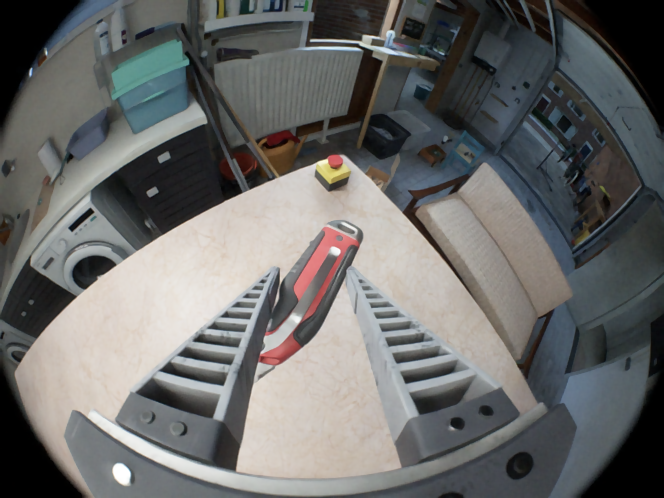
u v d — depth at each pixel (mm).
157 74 500
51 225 389
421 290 509
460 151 2050
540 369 1319
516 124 2332
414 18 1256
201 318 394
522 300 1151
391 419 52
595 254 1729
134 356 312
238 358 60
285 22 926
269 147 1704
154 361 324
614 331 1415
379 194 631
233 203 536
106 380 254
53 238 402
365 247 539
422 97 3331
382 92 2104
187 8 474
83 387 207
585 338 1570
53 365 170
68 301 664
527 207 2469
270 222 528
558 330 1563
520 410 367
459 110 3155
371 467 296
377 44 1337
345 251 146
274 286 121
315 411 350
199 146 869
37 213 342
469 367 56
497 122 2650
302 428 328
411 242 570
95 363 260
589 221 2674
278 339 115
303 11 816
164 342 350
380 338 74
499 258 1281
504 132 2642
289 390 363
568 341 1509
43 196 389
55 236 411
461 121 3198
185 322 382
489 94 2499
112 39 258
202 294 418
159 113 668
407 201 1932
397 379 55
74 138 481
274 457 286
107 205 703
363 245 540
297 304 121
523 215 1135
